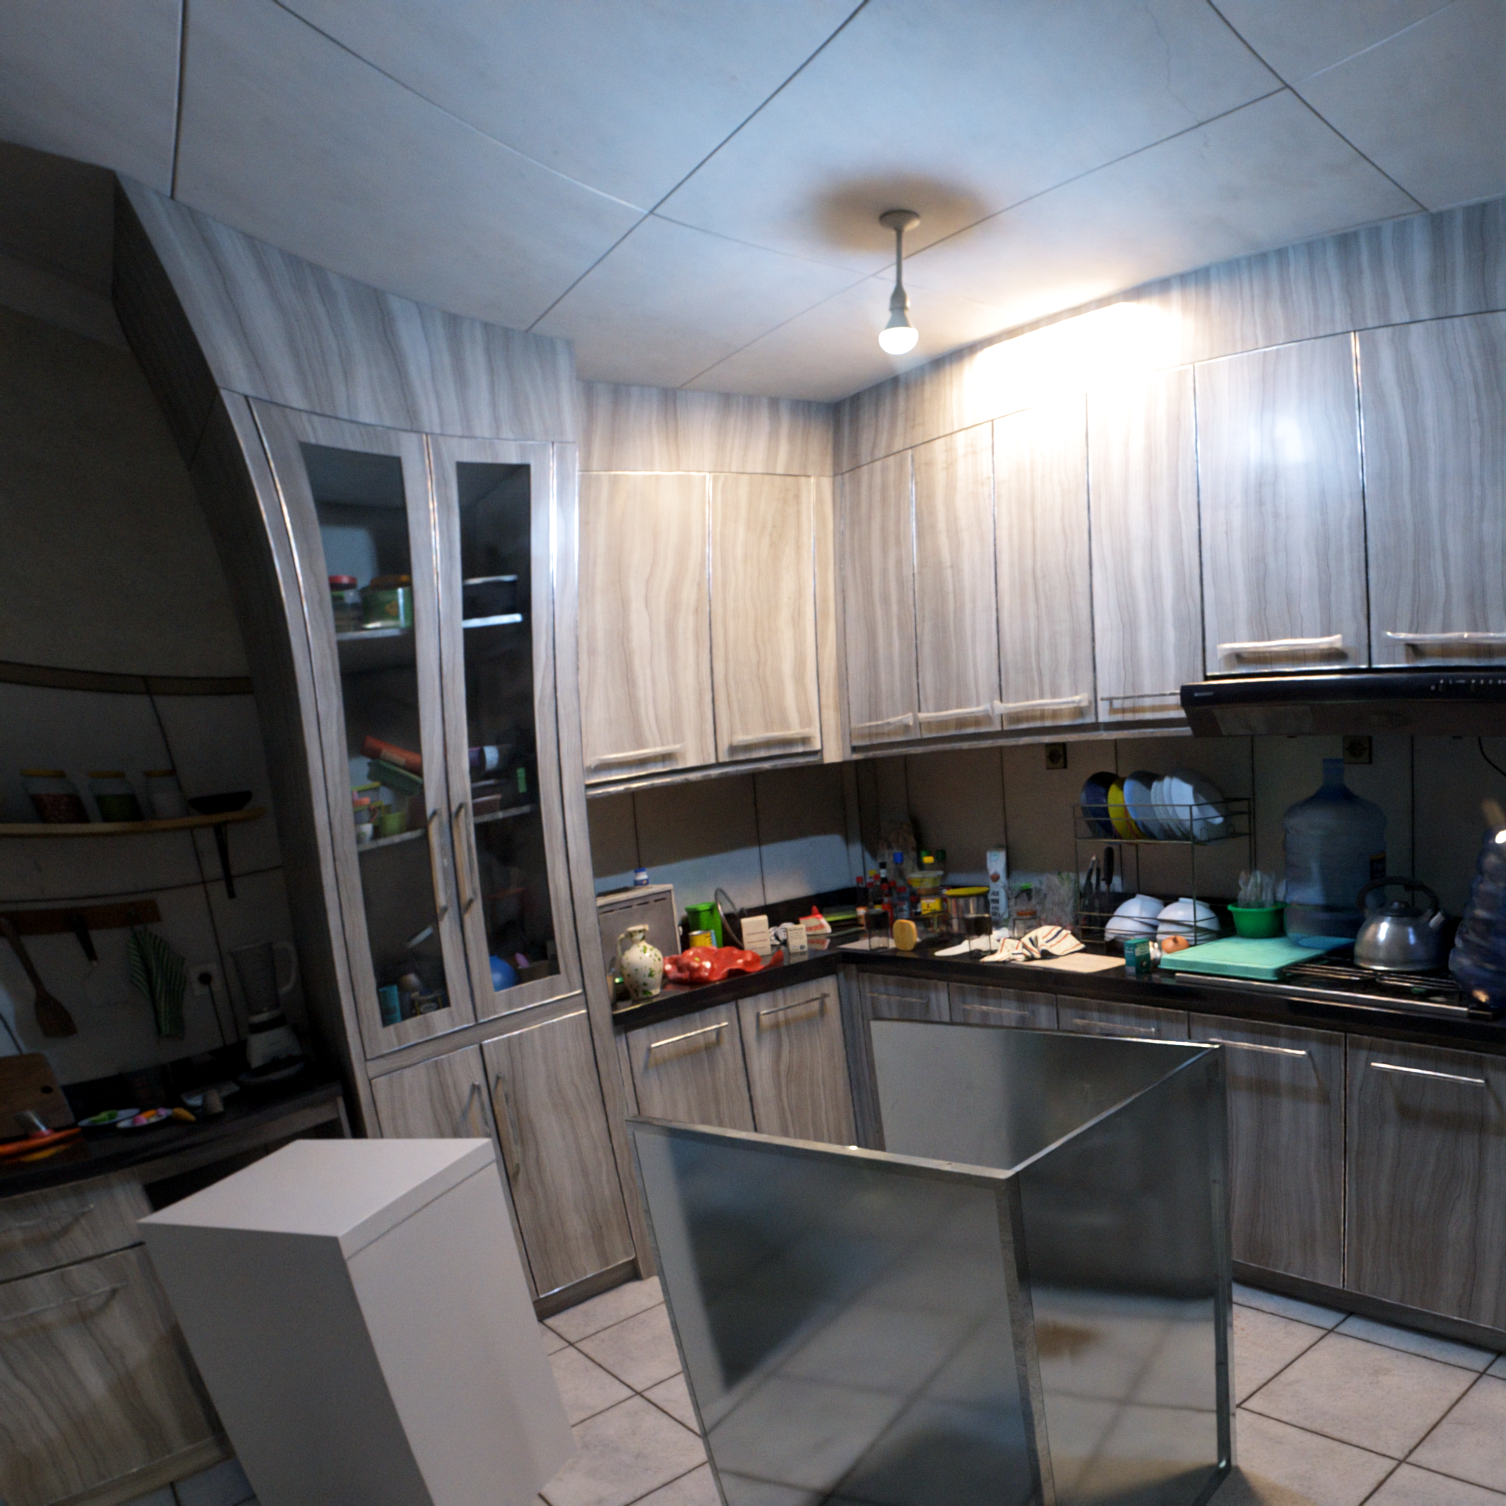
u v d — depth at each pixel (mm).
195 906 2274
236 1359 1788
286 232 1732
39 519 1932
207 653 2169
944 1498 1718
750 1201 1669
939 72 1448
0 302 1874
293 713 2034
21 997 2021
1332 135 1681
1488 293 2023
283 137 1535
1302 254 2209
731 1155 1653
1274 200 1960
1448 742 2860
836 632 3530
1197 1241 2032
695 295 2121
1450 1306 2686
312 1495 1902
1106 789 3257
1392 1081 2587
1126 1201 1771
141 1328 1946
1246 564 2631
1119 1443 1848
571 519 2407
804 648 3451
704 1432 1955
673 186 1670
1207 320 2419
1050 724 3143
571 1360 2725
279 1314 1713
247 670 2247
